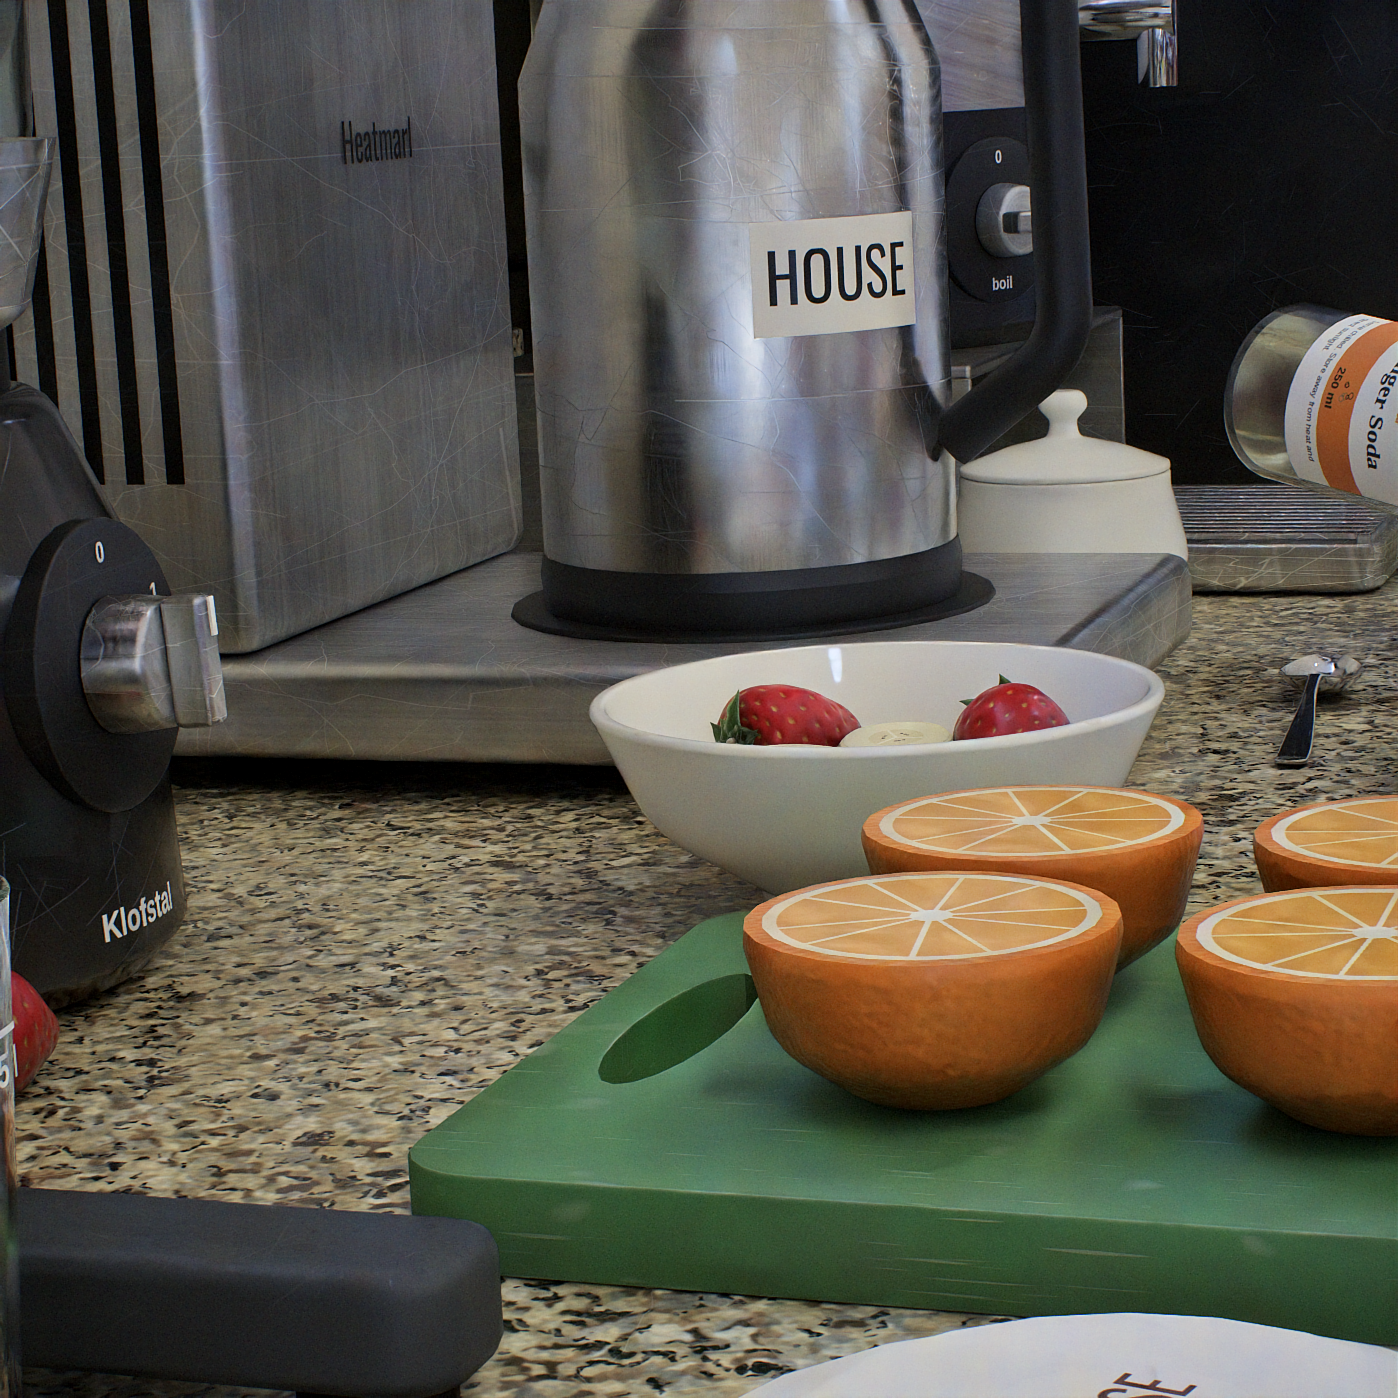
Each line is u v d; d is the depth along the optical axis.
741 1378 0.579
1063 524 1.218
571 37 1.046
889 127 1.043
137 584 0.836
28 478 0.812
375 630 1.098
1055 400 1.243
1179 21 1.404
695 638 1.043
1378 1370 0.514
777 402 1.039
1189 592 1.176
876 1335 0.596
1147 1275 0.590
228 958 0.873
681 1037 0.747
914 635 1.039
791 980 0.633
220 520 1.048
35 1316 0.572
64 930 0.809
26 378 1.061
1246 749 1.066
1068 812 0.736
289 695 1.052
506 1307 0.618
